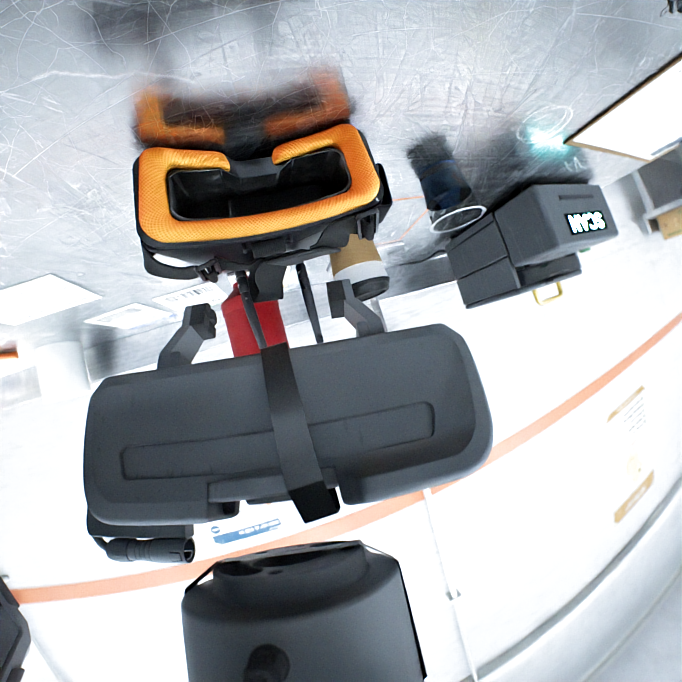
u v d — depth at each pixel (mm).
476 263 525
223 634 53
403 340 132
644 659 716
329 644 54
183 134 141
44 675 374
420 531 714
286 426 101
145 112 115
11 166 99
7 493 468
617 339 1004
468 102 179
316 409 115
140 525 88
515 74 153
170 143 143
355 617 61
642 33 108
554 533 819
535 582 780
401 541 698
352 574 80
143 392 117
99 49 74
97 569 504
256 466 104
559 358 900
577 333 939
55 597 451
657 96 172
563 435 869
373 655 56
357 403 116
